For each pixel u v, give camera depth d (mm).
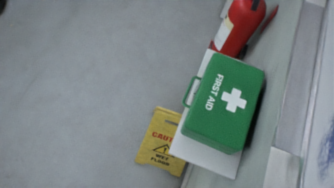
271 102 649
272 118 603
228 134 650
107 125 1625
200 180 1121
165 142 1239
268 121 620
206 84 700
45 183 1465
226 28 1070
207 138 652
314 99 429
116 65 1794
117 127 1625
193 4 2065
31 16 1891
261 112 693
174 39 1919
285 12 837
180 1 2066
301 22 511
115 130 1617
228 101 685
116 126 1627
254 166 598
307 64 473
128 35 1899
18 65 1731
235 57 1248
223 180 792
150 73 1793
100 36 1875
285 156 474
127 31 1911
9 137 1545
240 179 654
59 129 1589
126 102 1695
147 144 1314
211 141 661
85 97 1684
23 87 1674
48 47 1803
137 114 1669
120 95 1710
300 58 477
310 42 493
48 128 1586
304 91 450
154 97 1725
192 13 2029
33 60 1755
